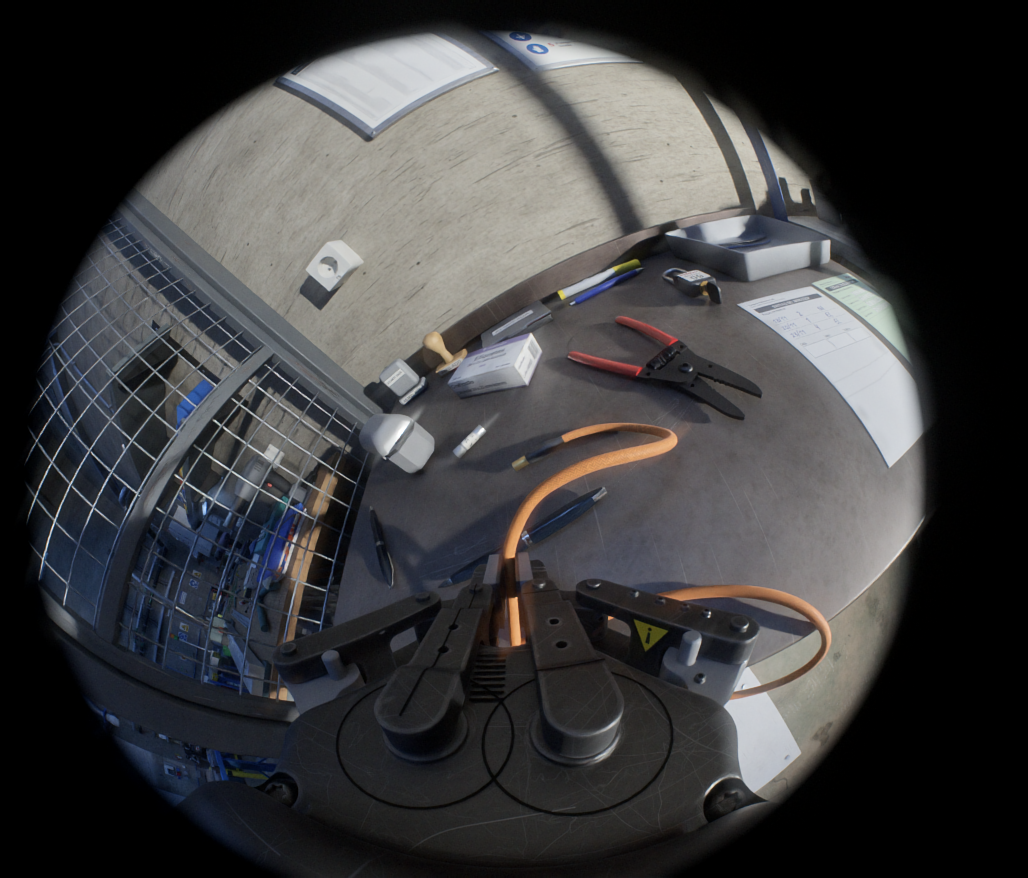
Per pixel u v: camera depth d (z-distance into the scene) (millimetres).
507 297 352
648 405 158
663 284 209
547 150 164
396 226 280
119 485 1001
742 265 112
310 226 247
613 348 208
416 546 228
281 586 473
